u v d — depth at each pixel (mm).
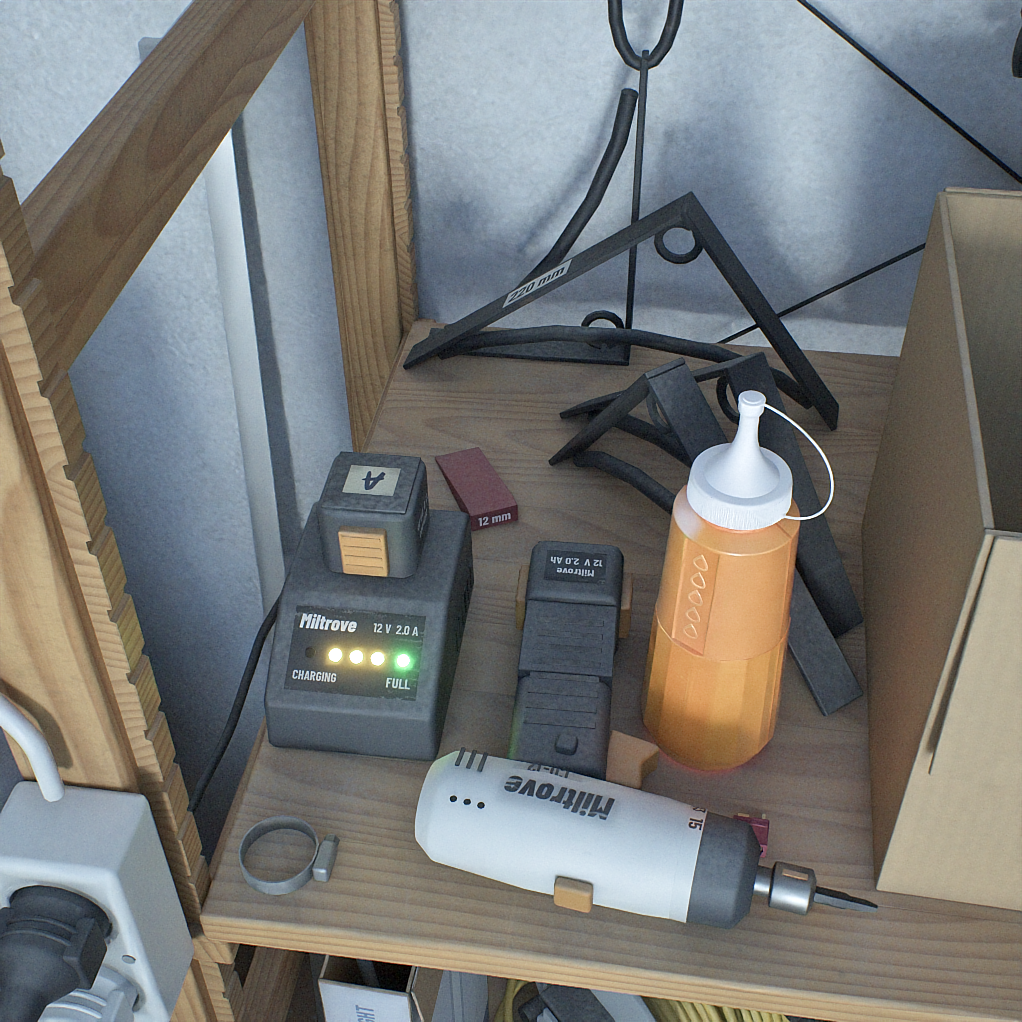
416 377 855
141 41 580
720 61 816
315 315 985
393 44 791
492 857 546
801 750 627
